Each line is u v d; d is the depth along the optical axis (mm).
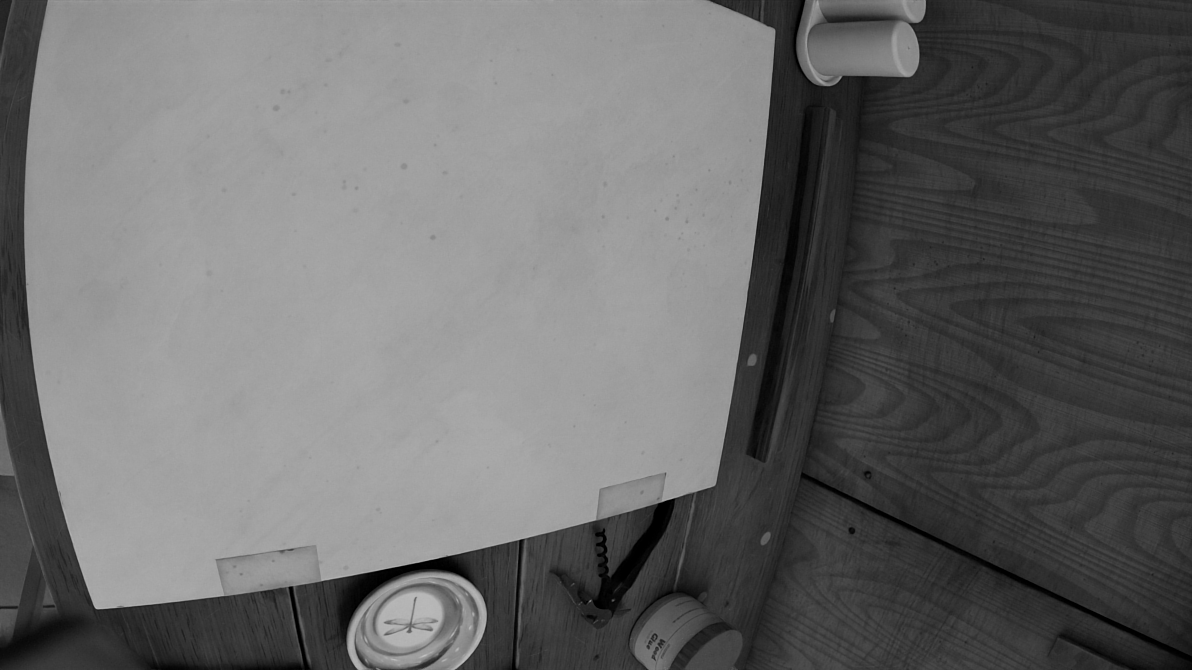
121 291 183
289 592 320
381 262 246
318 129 215
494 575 406
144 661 264
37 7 160
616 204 308
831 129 459
